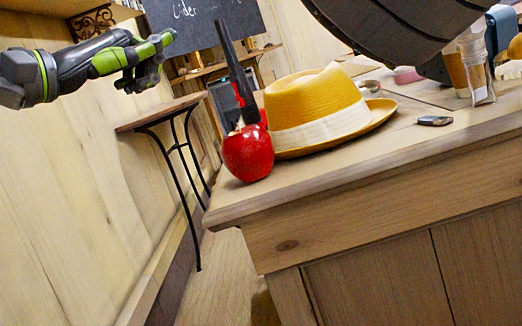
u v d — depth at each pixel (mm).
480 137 576
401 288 685
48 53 515
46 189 1472
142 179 2370
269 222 640
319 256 651
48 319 1276
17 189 1326
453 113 669
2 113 1371
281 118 745
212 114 3777
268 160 666
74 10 1948
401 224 637
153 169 2598
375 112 855
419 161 591
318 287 688
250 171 661
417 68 921
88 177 1786
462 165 616
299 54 5485
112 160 2067
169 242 2291
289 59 5487
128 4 2309
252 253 652
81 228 1610
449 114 671
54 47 1857
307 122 728
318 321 693
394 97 942
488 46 822
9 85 479
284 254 651
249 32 4570
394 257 674
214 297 2187
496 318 694
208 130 4726
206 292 2265
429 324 698
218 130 3806
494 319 695
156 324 1890
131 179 2220
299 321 689
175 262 2363
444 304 690
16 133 1409
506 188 622
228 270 2421
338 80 740
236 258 2534
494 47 822
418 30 176
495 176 618
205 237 3028
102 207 1822
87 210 1694
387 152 597
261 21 4861
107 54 529
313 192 598
